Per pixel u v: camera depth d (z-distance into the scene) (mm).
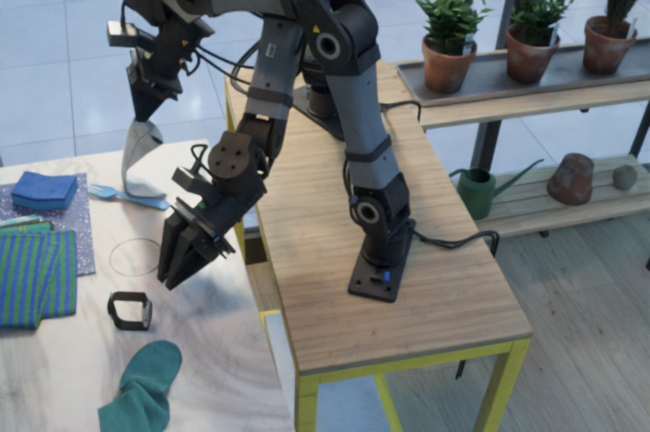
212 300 1191
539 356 2269
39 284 1173
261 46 1135
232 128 1698
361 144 1081
